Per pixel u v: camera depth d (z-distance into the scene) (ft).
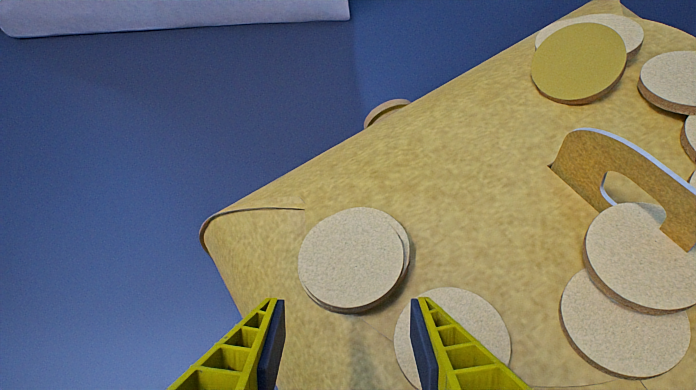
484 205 0.655
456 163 0.700
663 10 1.338
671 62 0.720
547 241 0.615
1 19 1.398
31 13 1.380
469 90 0.809
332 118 1.254
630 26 0.760
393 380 0.612
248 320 0.397
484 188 0.669
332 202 0.709
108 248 1.129
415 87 1.281
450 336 0.385
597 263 0.535
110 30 1.447
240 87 1.326
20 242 1.153
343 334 0.657
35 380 1.002
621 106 0.716
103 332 1.037
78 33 1.456
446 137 0.738
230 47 1.398
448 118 0.767
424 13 1.403
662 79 0.700
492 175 0.678
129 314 1.051
